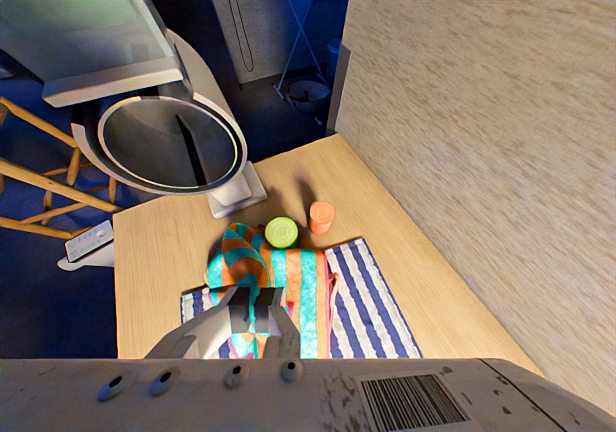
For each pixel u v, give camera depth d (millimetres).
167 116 143
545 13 97
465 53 133
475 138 150
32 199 1221
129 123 124
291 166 292
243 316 79
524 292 166
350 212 256
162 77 72
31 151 1413
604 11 84
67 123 1565
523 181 134
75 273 1014
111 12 64
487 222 169
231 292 87
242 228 219
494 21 114
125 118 122
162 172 126
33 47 1830
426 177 208
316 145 314
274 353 54
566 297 140
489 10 114
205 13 2714
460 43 133
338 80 274
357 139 296
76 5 59
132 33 102
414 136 200
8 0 54
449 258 228
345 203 262
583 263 124
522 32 107
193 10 2757
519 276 164
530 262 152
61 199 1225
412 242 237
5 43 1242
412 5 150
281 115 1674
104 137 86
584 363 148
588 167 106
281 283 180
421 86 171
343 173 287
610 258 113
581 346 145
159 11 2712
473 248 193
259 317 79
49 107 1657
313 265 180
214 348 73
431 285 214
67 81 66
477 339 190
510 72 117
